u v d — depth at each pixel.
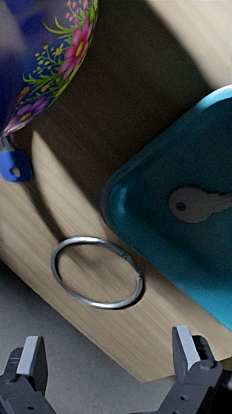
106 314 0.374
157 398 0.455
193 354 0.198
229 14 0.222
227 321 0.308
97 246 0.335
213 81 0.245
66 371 0.396
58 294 0.376
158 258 0.295
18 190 0.325
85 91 0.269
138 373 0.410
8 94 0.145
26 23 0.150
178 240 0.301
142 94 0.261
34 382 0.192
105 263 0.342
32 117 0.188
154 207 0.294
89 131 0.283
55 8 0.160
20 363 0.199
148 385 0.455
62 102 0.277
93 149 0.290
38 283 0.375
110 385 0.422
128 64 0.253
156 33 0.238
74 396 0.390
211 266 0.308
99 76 0.261
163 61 0.246
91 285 0.359
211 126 0.253
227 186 0.273
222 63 0.238
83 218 0.323
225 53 0.235
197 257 0.305
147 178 0.283
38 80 0.167
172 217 0.296
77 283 0.362
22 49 0.152
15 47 0.147
